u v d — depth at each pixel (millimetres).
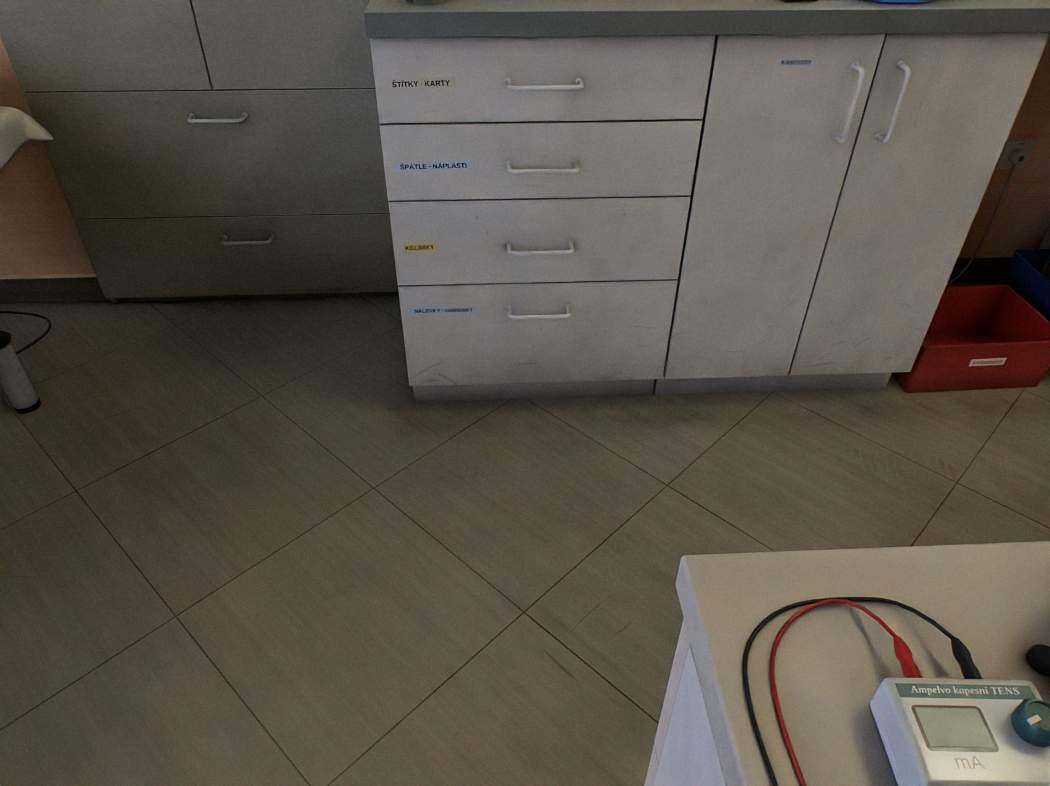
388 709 1255
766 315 1687
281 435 1776
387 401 1875
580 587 1447
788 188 1497
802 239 1571
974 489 1653
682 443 1762
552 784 1163
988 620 394
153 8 1716
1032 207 2202
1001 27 1309
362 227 2081
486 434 1783
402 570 1475
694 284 1626
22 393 1801
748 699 357
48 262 2146
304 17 1744
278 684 1288
